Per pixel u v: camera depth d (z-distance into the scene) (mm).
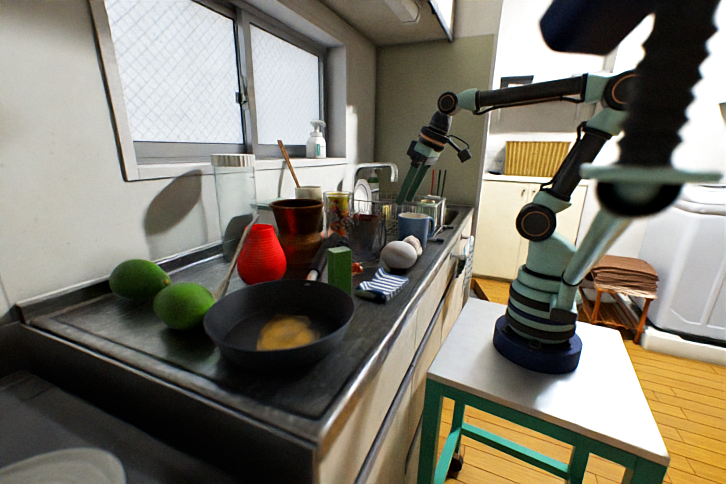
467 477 1117
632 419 541
